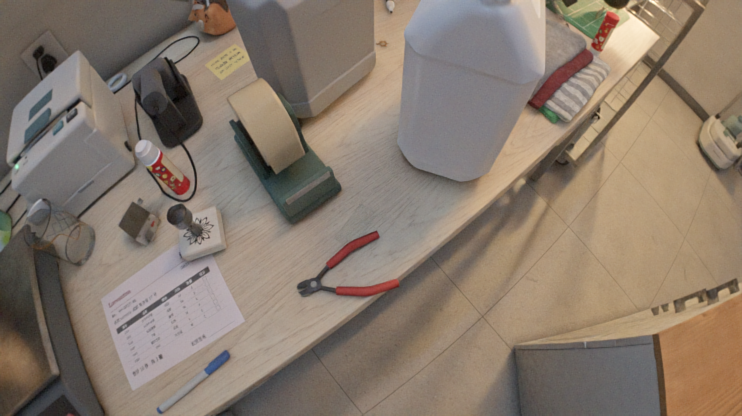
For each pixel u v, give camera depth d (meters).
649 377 0.451
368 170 0.450
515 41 0.219
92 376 0.313
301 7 0.308
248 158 0.435
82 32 0.444
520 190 1.446
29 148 0.302
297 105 0.434
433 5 0.239
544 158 1.313
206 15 0.522
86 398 0.269
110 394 0.306
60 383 0.247
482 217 1.390
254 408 1.052
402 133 0.393
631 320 0.884
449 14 0.221
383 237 0.411
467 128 0.328
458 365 1.137
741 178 1.513
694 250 1.303
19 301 0.264
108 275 0.378
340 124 0.483
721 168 1.468
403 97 0.340
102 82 0.445
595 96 0.525
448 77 0.276
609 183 1.469
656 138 1.612
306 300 0.377
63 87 0.334
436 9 0.232
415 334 1.189
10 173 0.458
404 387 1.104
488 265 1.301
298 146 0.375
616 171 1.500
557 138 0.479
